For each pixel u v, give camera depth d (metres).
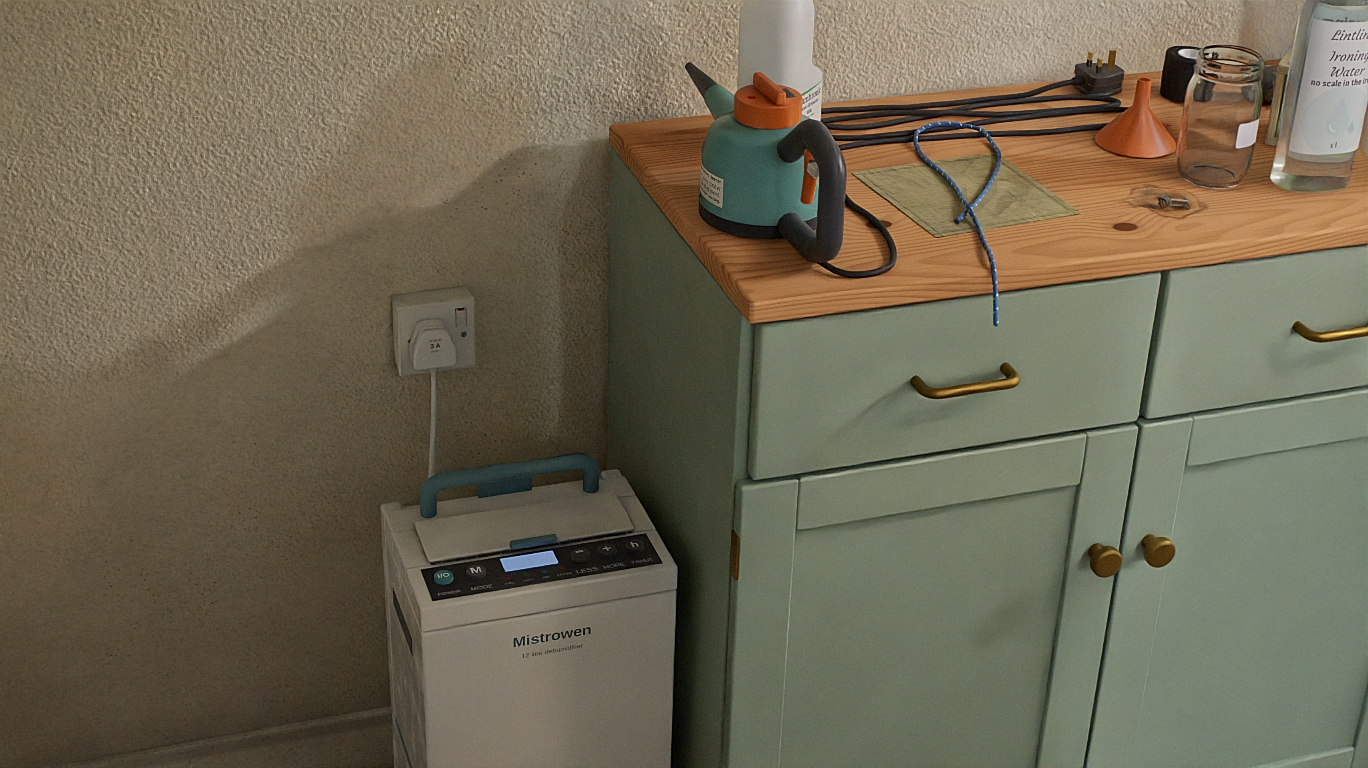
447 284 2.250
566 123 2.203
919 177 2.088
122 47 2.006
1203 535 2.174
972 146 2.169
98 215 2.081
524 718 2.103
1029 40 2.344
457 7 2.099
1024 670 2.184
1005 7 2.312
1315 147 2.053
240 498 2.295
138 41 2.008
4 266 2.074
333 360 2.250
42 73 1.993
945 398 1.960
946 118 2.238
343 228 2.177
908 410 1.952
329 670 2.450
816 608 2.045
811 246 1.872
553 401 2.369
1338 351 2.099
